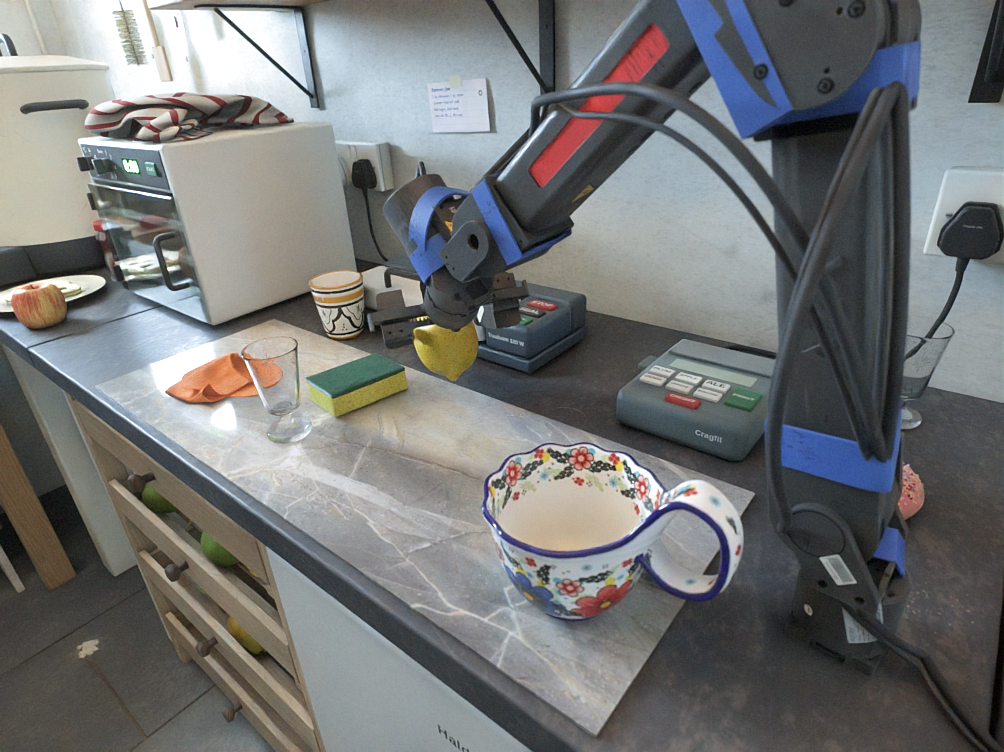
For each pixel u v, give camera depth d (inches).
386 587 18.55
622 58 13.57
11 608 65.50
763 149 28.33
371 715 23.43
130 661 58.57
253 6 41.42
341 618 21.50
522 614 17.34
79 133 49.36
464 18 35.88
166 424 28.15
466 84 37.51
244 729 51.81
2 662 59.39
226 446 26.17
